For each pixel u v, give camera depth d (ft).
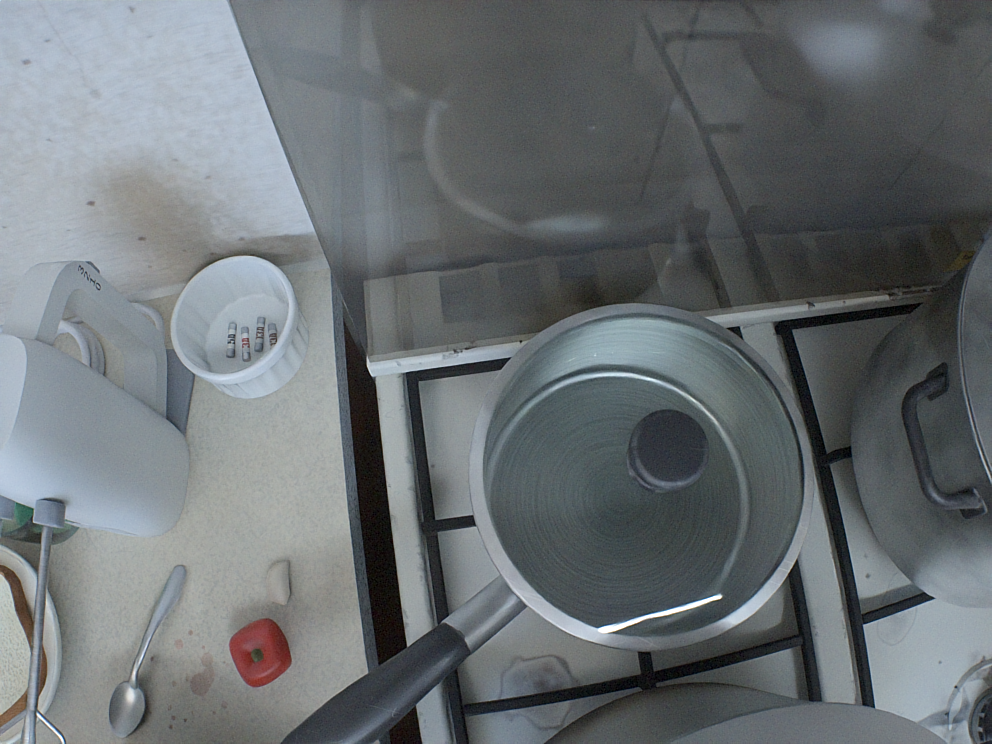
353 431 1.829
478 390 1.642
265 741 1.239
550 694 1.354
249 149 1.188
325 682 1.290
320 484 1.434
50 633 1.235
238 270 1.466
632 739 0.900
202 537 1.387
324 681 1.291
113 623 1.310
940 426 1.079
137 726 1.210
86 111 0.972
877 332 1.710
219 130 1.118
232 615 1.331
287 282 1.410
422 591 1.436
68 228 1.261
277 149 1.207
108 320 1.226
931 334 1.162
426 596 1.435
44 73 0.862
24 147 0.998
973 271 1.059
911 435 1.025
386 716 0.954
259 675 1.214
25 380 0.874
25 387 0.872
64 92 0.914
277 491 1.427
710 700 0.993
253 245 1.499
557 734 1.216
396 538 1.476
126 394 1.186
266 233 1.464
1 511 0.940
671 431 0.992
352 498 1.485
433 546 1.462
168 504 1.319
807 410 1.577
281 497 1.423
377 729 0.945
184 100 1.023
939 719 1.347
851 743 0.742
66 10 0.770
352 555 1.383
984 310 1.016
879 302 1.525
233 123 1.111
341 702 0.954
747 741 0.756
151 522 1.274
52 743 1.202
